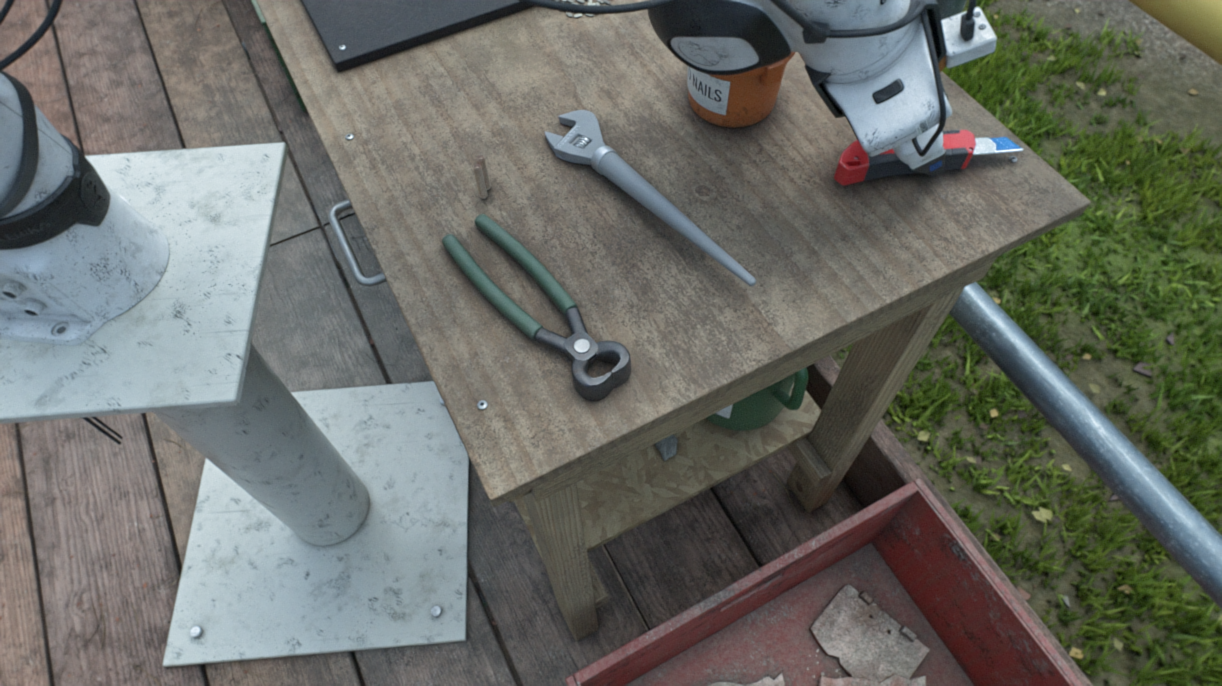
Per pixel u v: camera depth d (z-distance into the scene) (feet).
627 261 2.234
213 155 2.924
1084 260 15.755
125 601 4.490
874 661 4.160
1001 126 2.493
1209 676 11.648
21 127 2.083
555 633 4.355
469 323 2.131
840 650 4.188
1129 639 11.941
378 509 4.713
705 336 2.096
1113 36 19.220
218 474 4.851
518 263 2.237
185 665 4.301
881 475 4.364
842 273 2.198
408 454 4.900
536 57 2.710
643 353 2.071
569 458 1.916
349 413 5.059
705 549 4.590
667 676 4.175
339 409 5.076
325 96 2.623
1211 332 14.470
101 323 2.522
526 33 2.779
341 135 2.524
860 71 1.811
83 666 4.306
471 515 4.725
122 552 4.642
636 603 4.451
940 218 2.297
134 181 2.861
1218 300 15.217
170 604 4.477
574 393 2.011
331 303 5.572
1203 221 16.261
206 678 4.313
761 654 4.225
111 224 2.433
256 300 2.588
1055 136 17.594
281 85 6.806
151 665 4.304
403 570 4.515
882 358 3.218
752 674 4.173
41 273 2.306
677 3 1.788
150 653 4.337
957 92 2.579
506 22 2.814
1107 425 2.769
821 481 4.168
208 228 2.736
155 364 2.446
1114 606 12.206
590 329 2.114
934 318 2.899
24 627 4.422
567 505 2.541
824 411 3.910
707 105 2.450
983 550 3.949
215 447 3.361
